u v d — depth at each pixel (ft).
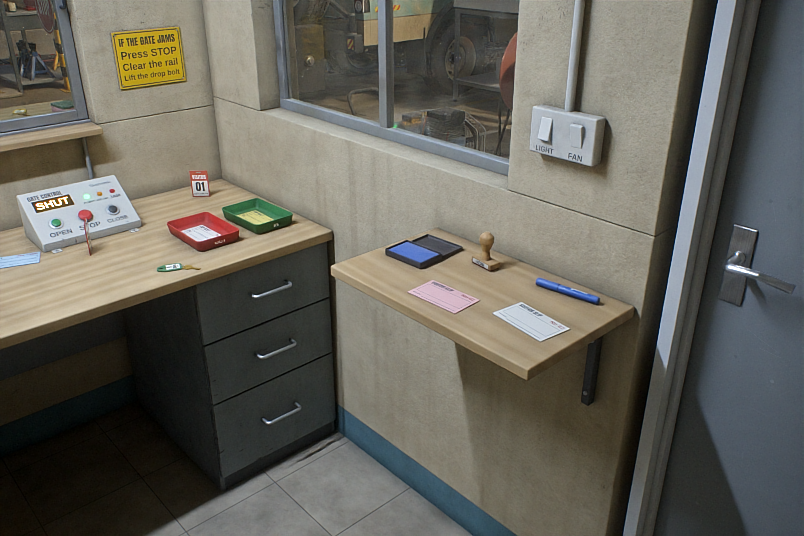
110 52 7.053
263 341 6.831
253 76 7.174
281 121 7.029
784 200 3.937
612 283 4.627
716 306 4.427
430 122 12.361
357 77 27.142
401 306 4.593
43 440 7.878
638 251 4.410
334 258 7.035
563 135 4.453
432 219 5.768
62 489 7.188
